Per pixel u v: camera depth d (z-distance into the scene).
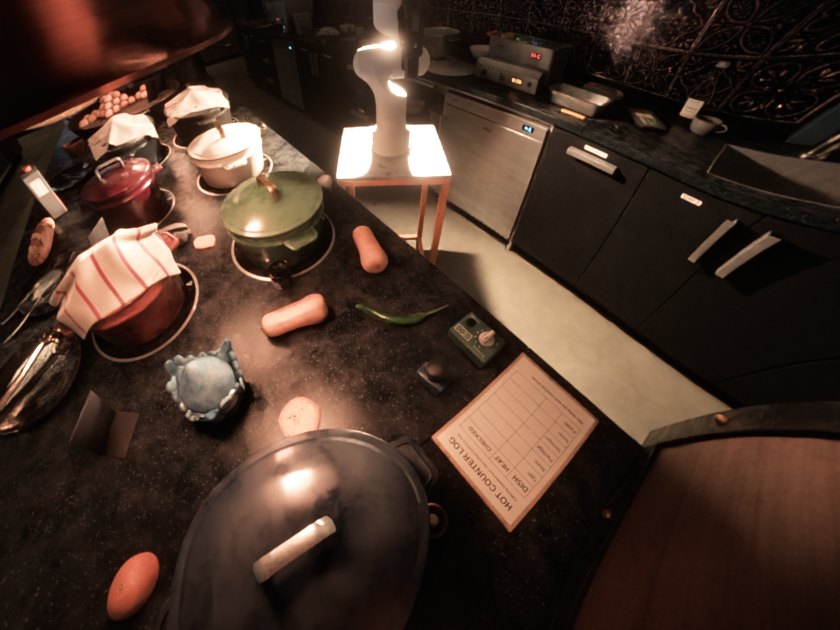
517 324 1.457
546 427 0.412
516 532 0.325
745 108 1.009
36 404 0.490
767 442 0.242
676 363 1.154
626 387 1.142
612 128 1.068
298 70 3.112
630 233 1.115
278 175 0.750
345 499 0.278
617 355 1.254
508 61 1.467
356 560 0.237
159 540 0.346
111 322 0.505
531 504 0.342
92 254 0.526
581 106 1.185
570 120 1.162
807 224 0.682
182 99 1.218
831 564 0.183
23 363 0.557
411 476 0.300
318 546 0.246
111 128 1.032
